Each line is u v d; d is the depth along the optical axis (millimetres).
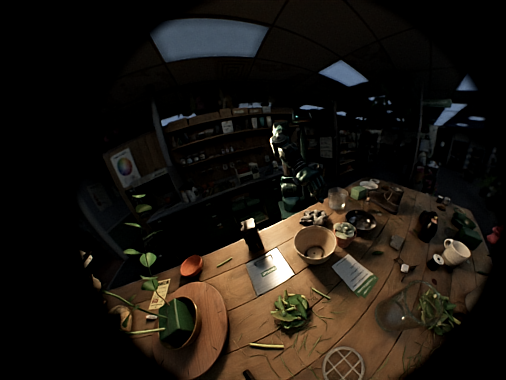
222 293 305
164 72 548
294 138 2291
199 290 277
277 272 387
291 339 180
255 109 1523
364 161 4306
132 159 824
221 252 487
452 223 320
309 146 5255
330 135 3113
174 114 1627
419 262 265
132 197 944
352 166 4069
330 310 239
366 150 4128
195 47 465
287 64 1192
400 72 941
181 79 818
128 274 769
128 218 1405
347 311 224
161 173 925
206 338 145
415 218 465
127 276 731
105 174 860
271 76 1499
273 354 144
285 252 469
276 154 526
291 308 239
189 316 178
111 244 775
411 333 101
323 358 126
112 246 790
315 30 552
